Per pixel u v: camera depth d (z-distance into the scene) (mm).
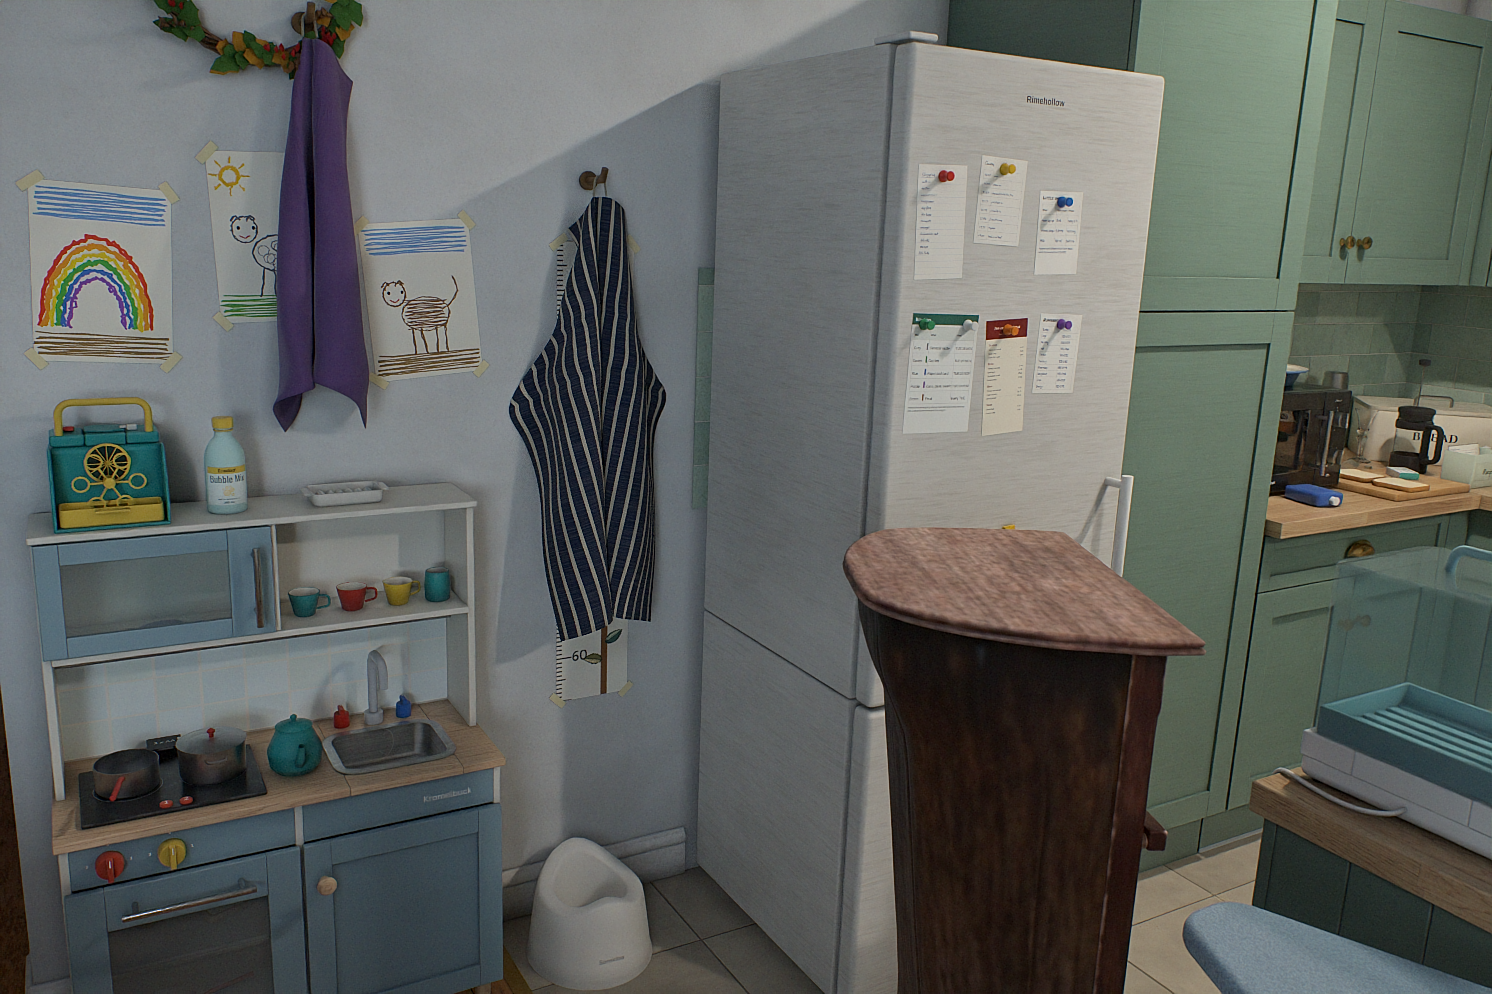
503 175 2302
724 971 2498
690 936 2616
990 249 2076
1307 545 2914
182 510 2063
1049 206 2123
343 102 2112
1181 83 2370
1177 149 2403
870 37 2648
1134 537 2588
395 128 2184
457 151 2249
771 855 2523
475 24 2216
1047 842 1284
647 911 2705
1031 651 1236
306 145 2047
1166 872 2958
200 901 1926
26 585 2040
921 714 1322
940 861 1364
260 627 2018
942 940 1389
